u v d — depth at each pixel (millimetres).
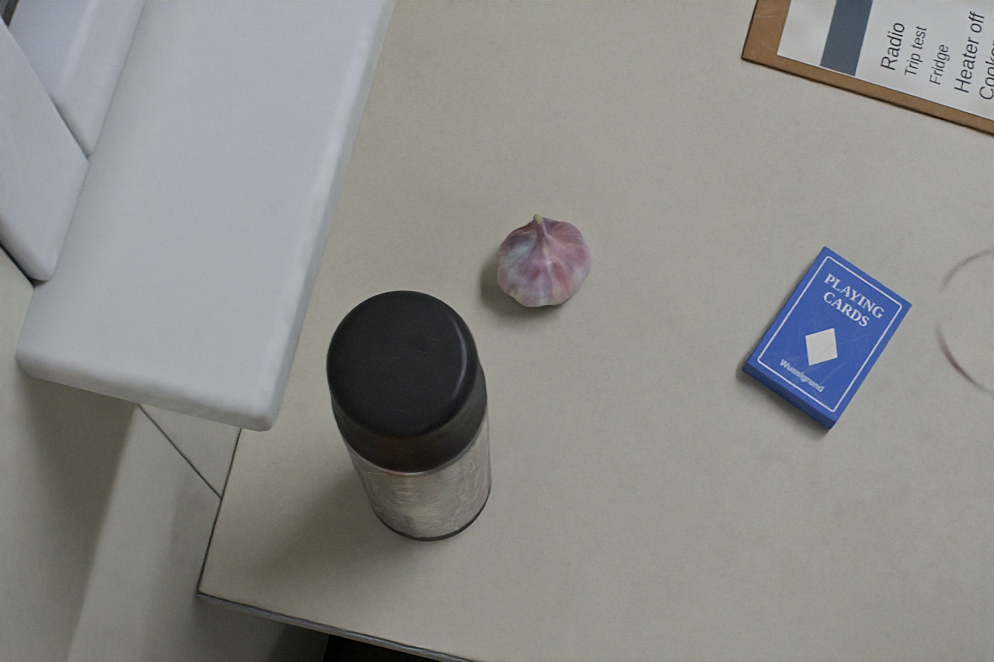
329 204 598
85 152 586
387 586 952
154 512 820
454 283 1005
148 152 593
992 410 981
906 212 1018
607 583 952
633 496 967
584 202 1020
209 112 597
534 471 971
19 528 616
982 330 996
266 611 948
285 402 984
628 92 1042
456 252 1011
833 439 977
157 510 825
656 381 987
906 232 1014
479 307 1001
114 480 735
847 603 948
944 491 967
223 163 592
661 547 958
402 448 728
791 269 1007
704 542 959
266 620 1219
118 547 765
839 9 1054
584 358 991
